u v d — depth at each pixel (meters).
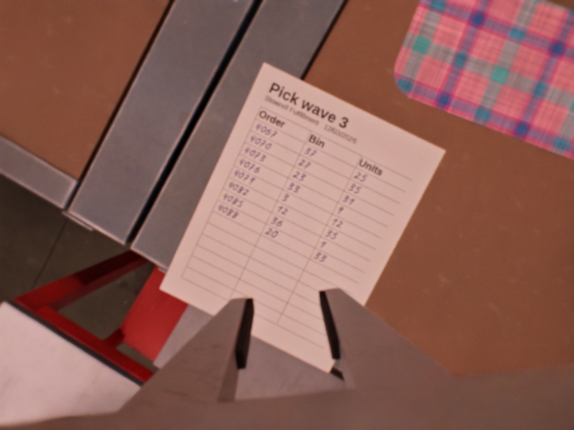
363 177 0.454
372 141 0.449
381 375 0.073
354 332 0.092
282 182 0.460
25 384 0.539
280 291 0.471
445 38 0.434
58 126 0.471
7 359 0.538
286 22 0.445
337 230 0.461
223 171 0.463
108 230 0.480
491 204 0.448
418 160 0.448
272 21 0.446
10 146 0.478
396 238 0.457
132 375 0.542
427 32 0.435
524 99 0.435
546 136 0.437
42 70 0.466
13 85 0.470
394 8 0.436
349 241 0.461
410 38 0.436
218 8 0.448
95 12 0.456
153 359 1.219
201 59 0.455
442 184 0.449
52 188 0.479
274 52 0.449
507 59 0.432
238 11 0.447
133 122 0.466
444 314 0.462
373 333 0.090
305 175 0.457
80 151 0.472
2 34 0.465
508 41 0.431
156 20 0.453
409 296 0.463
